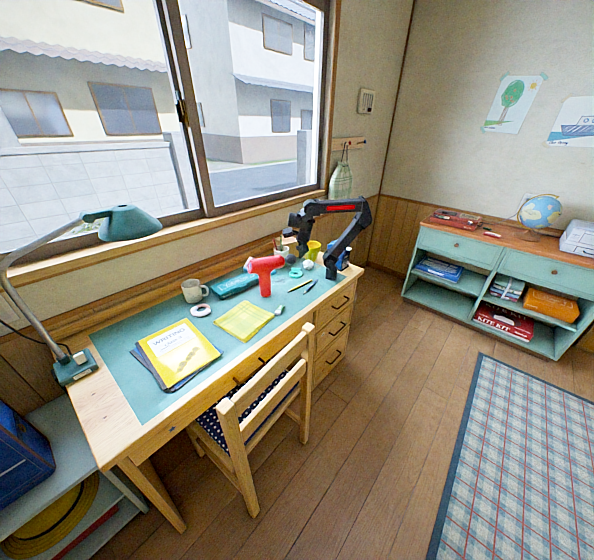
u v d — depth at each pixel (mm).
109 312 985
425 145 2076
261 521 1054
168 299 1107
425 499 1131
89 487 945
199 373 794
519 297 1894
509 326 1892
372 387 1599
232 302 1102
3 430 619
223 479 1173
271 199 1483
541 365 1784
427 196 2224
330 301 1230
